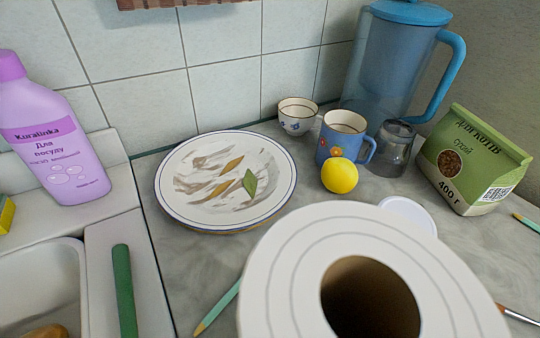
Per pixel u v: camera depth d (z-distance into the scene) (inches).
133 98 17.23
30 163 13.50
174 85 18.12
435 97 17.48
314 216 5.45
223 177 17.89
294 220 5.35
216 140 19.96
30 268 14.53
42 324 16.60
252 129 23.13
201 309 12.13
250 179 17.79
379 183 18.80
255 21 18.31
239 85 20.80
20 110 11.75
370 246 4.98
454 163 16.72
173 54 16.86
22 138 12.50
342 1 20.93
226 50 18.52
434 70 21.94
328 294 6.00
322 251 4.86
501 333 3.97
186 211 14.91
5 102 11.47
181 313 11.97
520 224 16.59
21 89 11.60
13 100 11.53
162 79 17.46
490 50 18.28
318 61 23.45
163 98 18.28
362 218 5.45
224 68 19.27
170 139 20.54
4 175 15.70
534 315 12.57
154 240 14.67
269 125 23.71
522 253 15.05
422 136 24.79
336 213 5.53
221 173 18.12
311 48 22.19
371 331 5.91
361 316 6.15
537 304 12.96
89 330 11.34
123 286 11.69
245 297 4.19
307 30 20.91
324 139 18.00
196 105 19.93
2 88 11.31
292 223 5.30
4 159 15.20
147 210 16.18
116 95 16.58
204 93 19.66
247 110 22.72
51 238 14.55
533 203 18.91
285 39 20.40
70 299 17.19
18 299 15.20
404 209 14.44
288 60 21.74
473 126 15.92
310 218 5.41
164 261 13.79
